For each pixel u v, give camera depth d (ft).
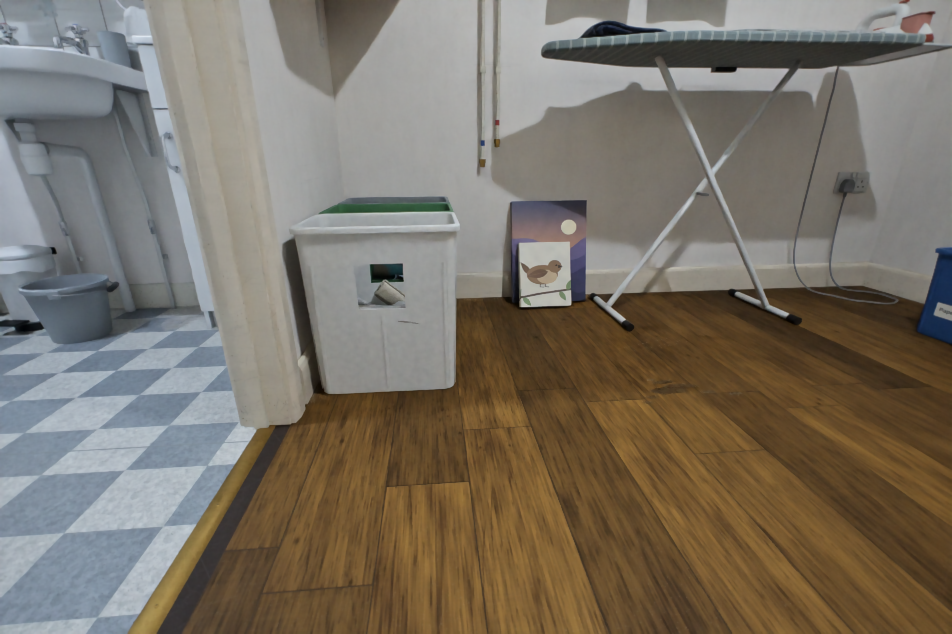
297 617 1.871
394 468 2.766
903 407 3.390
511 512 2.416
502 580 2.027
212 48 2.365
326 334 3.423
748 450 2.910
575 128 5.494
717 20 5.197
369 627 1.829
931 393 3.585
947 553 2.147
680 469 2.737
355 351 3.499
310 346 3.734
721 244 6.205
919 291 5.789
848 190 5.960
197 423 3.254
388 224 3.922
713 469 2.735
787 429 3.129
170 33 2.296
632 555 2.149
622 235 6.038
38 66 3.701
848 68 5.510
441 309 3.423
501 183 5.657
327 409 3.423
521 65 5.194
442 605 1.916
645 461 2.811
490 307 5.728
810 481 2.628
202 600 1.946
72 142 5.091
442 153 5.468
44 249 5.032
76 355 4.408
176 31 2.295
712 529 2.295
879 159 5.958
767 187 5.967
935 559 2.116
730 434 3.077
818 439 3.016
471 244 5.907
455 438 3.057
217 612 1.894
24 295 4.476
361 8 4.863
